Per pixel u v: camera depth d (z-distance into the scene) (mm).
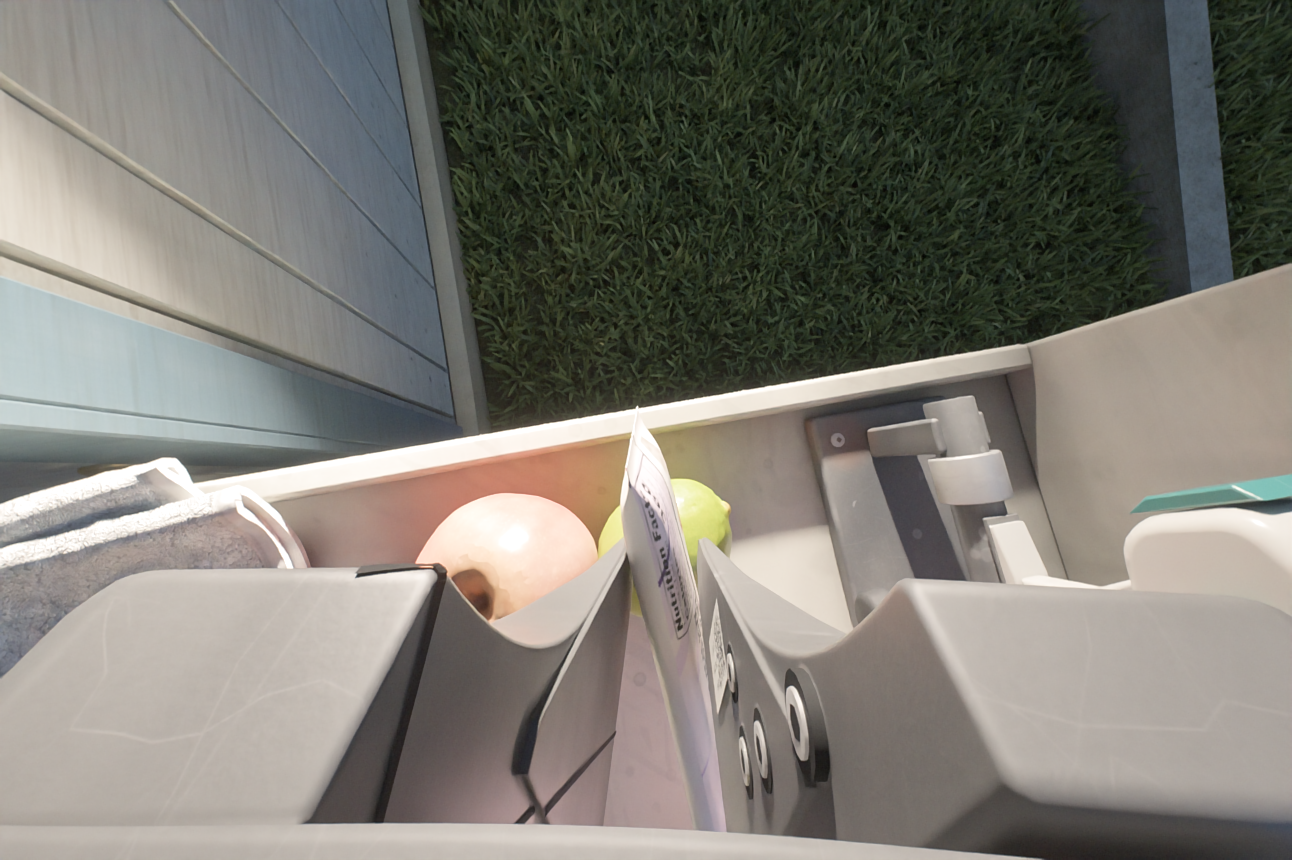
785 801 53
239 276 511
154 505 218
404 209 1073
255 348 512
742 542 272
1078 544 274
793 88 1465
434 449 243
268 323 540
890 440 252
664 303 1344
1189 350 213
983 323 1439
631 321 1330
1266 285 189
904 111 1518
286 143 652
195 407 405
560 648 61
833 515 268
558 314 1300
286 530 237
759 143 1422
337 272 714
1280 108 1454
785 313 1362
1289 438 190
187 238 455
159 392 376
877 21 1516
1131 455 241
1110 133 1548
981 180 1473
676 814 252
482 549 190
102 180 387
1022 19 1573
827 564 275
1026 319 1423
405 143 1182
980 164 1495
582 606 80
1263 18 1464
